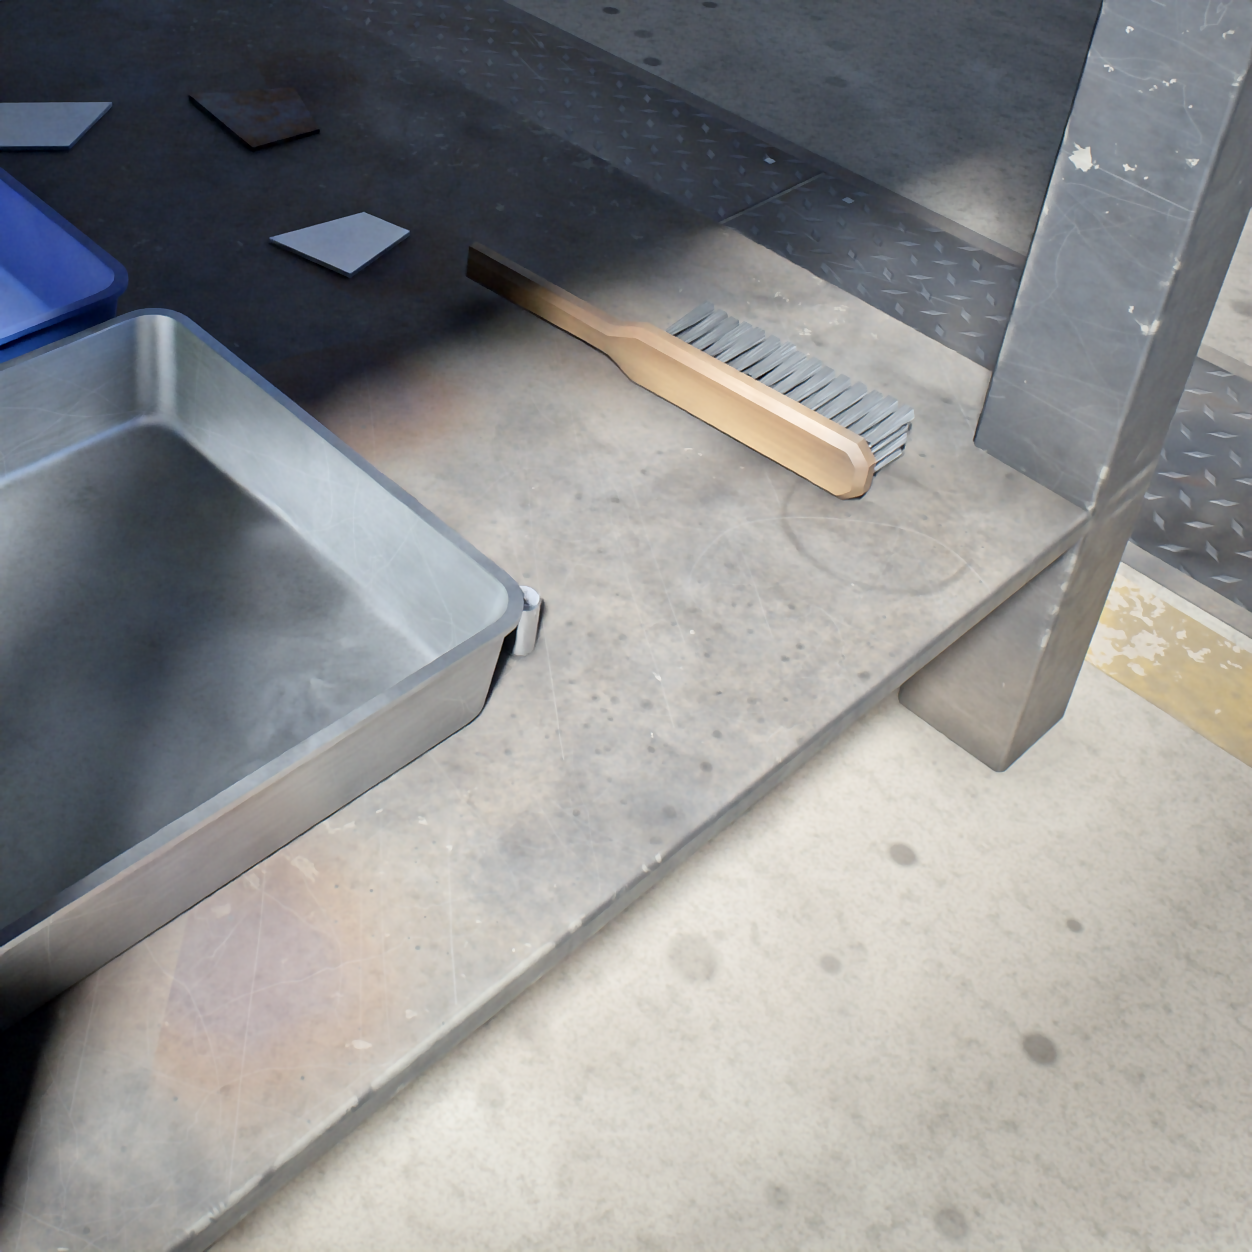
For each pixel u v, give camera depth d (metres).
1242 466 1.341
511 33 1.981
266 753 0.765
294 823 0.714
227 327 1.056
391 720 0.726
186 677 0.801
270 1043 0.646
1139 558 1.241
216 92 1.324
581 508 0.925
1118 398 0.907
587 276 1.128
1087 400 0.922
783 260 1.159
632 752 0.779
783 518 0.926
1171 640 1.169
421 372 1.025
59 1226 0.584
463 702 0.766
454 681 0.749
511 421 0.988
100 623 0.829
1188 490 1.311
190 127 1.280
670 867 0.740
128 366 0.947
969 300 1.531
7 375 0.892
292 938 0.686
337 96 1.338
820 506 0.937
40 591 0.846
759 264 1.153
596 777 0.765
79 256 1.005
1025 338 0.941
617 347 1.021
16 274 1.075
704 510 0.929
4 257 1.083
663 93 1.865
